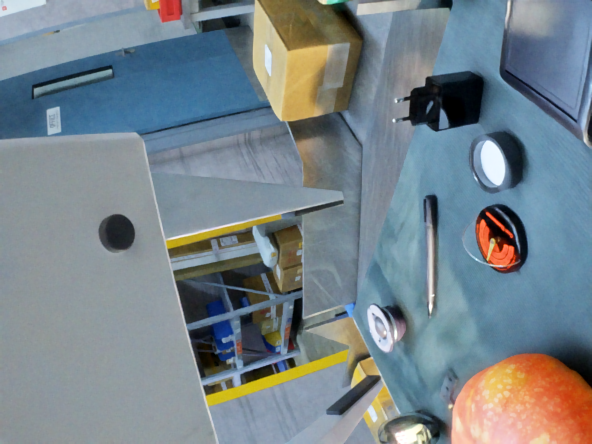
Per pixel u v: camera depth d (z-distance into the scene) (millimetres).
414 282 617
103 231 73
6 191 62
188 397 82
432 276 557
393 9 400
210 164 3137
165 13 1914
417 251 590
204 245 3843
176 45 3605
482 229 441
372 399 182
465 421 377
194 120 3172
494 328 473
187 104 3217
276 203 153
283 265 3665
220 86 3345
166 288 83
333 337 961
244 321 5252
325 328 907
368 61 945
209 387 5794
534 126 356
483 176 416
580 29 236
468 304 510
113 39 3941
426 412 670
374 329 698
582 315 350
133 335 76
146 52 3537
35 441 59
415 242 590
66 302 67
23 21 2031
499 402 345
